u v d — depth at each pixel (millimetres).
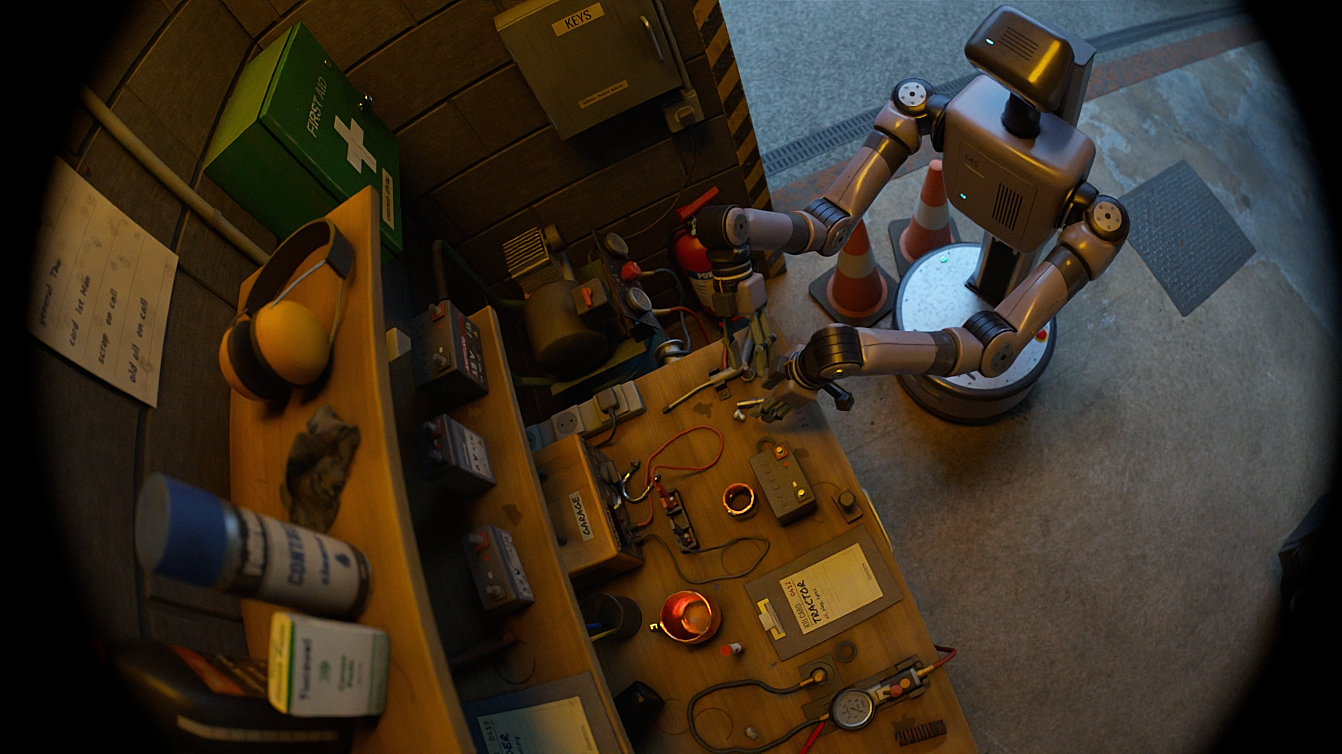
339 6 839
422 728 349
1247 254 1632
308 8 807
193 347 514
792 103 2503
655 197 1624
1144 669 1242
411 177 1257
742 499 1074
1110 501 1516
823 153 2342
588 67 1128
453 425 712
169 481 253
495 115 1217
